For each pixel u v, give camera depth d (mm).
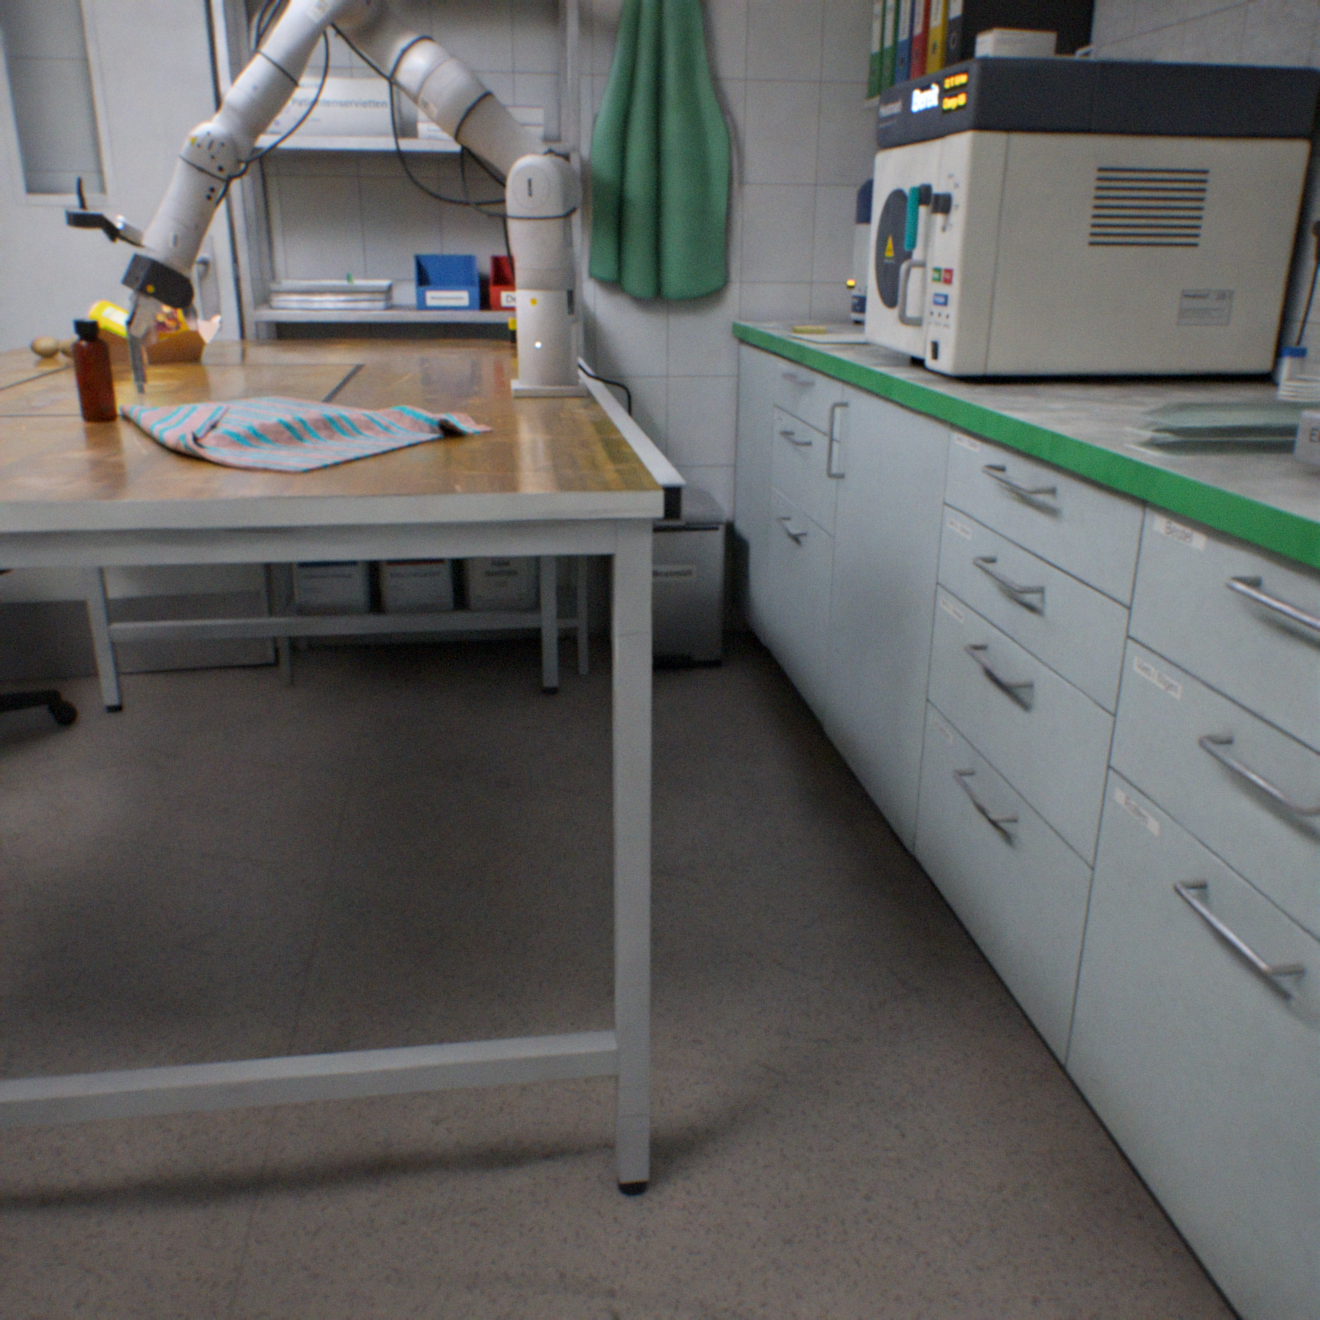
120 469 1303
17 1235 1469
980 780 1853
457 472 1308
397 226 3215
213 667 3380
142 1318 1360
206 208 1843
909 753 2166
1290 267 2021
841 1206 1528
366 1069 1421
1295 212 1949
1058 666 1582
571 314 1903
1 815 2517
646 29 3098
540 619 3138
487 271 3286
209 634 3024
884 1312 1378
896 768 2240
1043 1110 1700
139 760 2784
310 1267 1429
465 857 2370
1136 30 2456
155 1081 1397
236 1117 1669
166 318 2401
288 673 3233
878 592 2301
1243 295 1982
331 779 2699
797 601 2911
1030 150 1856
